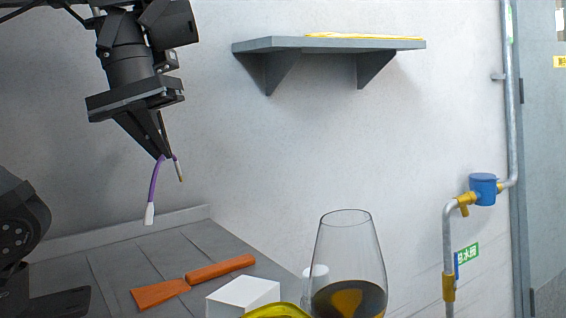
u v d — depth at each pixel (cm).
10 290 50.8
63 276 64.9
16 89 71.9
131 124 56.2
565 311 179.4
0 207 50.1
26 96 72.7
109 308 54.9
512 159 157.8
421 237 134.1
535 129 171.7
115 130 81.0
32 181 72.6
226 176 94.5
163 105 60.5
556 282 175.8
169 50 66.7
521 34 168.6
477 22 160.2
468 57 155.3
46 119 74.3
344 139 116.4
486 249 156.2
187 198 88.9
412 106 134.7
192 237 78.5
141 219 81.1
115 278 63.6
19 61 72.3
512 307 165.1
